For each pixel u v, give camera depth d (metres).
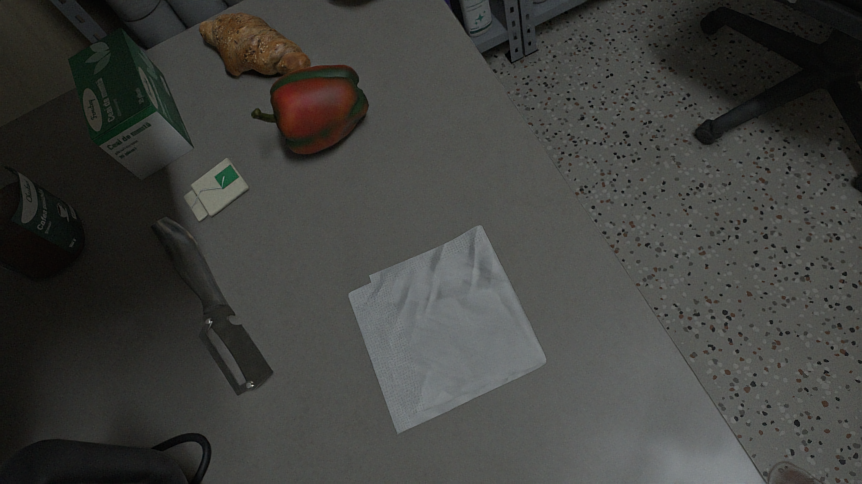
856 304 1.220
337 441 0.450
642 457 0.396
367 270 0.507
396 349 0.466
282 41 0.606
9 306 0.587
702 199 1.398
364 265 0.510
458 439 0.429
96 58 0.603
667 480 0.386
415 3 0.634
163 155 0.606
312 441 0.454
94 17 1.334
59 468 0.299
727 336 1.254
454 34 0.601
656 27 1.645
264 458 0.458
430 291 0.480
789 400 1.174
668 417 0.402
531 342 0.437
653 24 1.652
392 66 0.602
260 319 0.512
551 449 0.412
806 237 1.303
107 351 0.535
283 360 0.490
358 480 0.434
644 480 0.390
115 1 1.162
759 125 1.444
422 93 0.577
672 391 0.409
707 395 0.403
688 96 1.526
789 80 1.364
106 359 0.532
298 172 0.572
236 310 0.521
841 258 1.266
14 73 0.904
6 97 0.854
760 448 1.151
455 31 0.602
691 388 0.407
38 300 0.581
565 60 1.670
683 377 0.411
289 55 0.604
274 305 0.514
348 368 0.473
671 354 0.419
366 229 0.525
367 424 0.450
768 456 1.142
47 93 0.974
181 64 0.683
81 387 0.526
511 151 0.524
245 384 0.482
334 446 0.449
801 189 1.351
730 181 1.401
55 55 1.064
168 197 0.598
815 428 1.142
